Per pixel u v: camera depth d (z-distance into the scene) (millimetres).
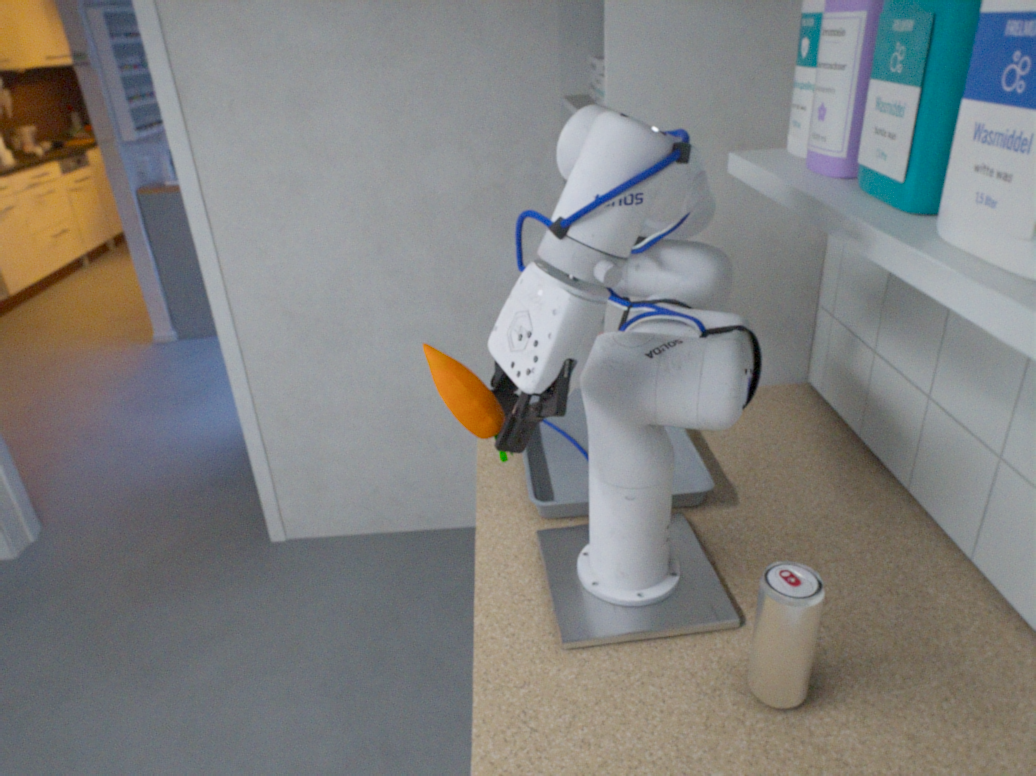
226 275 2091
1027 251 513
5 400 3647
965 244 578
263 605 2228
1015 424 806
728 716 724
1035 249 507
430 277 2114
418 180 1990
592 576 883
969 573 883
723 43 1110
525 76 1882
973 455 883
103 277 5493
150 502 2763
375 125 1923
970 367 878
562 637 812
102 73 3655
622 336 762
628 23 1094
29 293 5104
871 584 876
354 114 1909
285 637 2104
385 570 2340
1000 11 521
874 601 851
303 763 1738
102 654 2086
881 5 768
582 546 950
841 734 699
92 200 5870
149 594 2302
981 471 870
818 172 882
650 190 599
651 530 822
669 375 724
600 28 1799
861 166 781
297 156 1951
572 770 682
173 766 1750
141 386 3704
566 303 618
